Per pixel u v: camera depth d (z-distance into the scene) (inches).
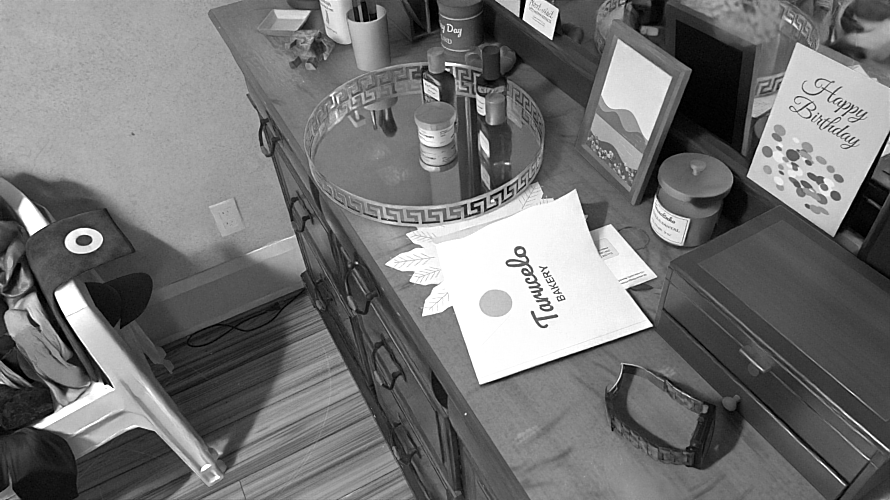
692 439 24.20
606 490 25.00
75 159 60.76
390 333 45.94
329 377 73.37
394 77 45.89
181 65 60.12
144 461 67.66
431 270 33.50
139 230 68.34
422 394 42.98
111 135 60.98
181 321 77.67
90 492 65.66
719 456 25.64
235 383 73.65
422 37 50.61
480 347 29.62
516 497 25.44
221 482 65.47
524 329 30.14
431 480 53.86
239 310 80.55
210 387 73.50
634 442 25.65
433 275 33.26
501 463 26.21
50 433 50.17
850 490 22.86
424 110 40.05
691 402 26.16
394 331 40.44
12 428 48.87
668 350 29.24
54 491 51.50
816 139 28.46
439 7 46.65
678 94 31.63
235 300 79.65
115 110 59.77
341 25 49.73
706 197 30.67
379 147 40.75
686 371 28.42
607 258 33.10
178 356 76.84
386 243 35.20
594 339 29.42
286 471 65.83
